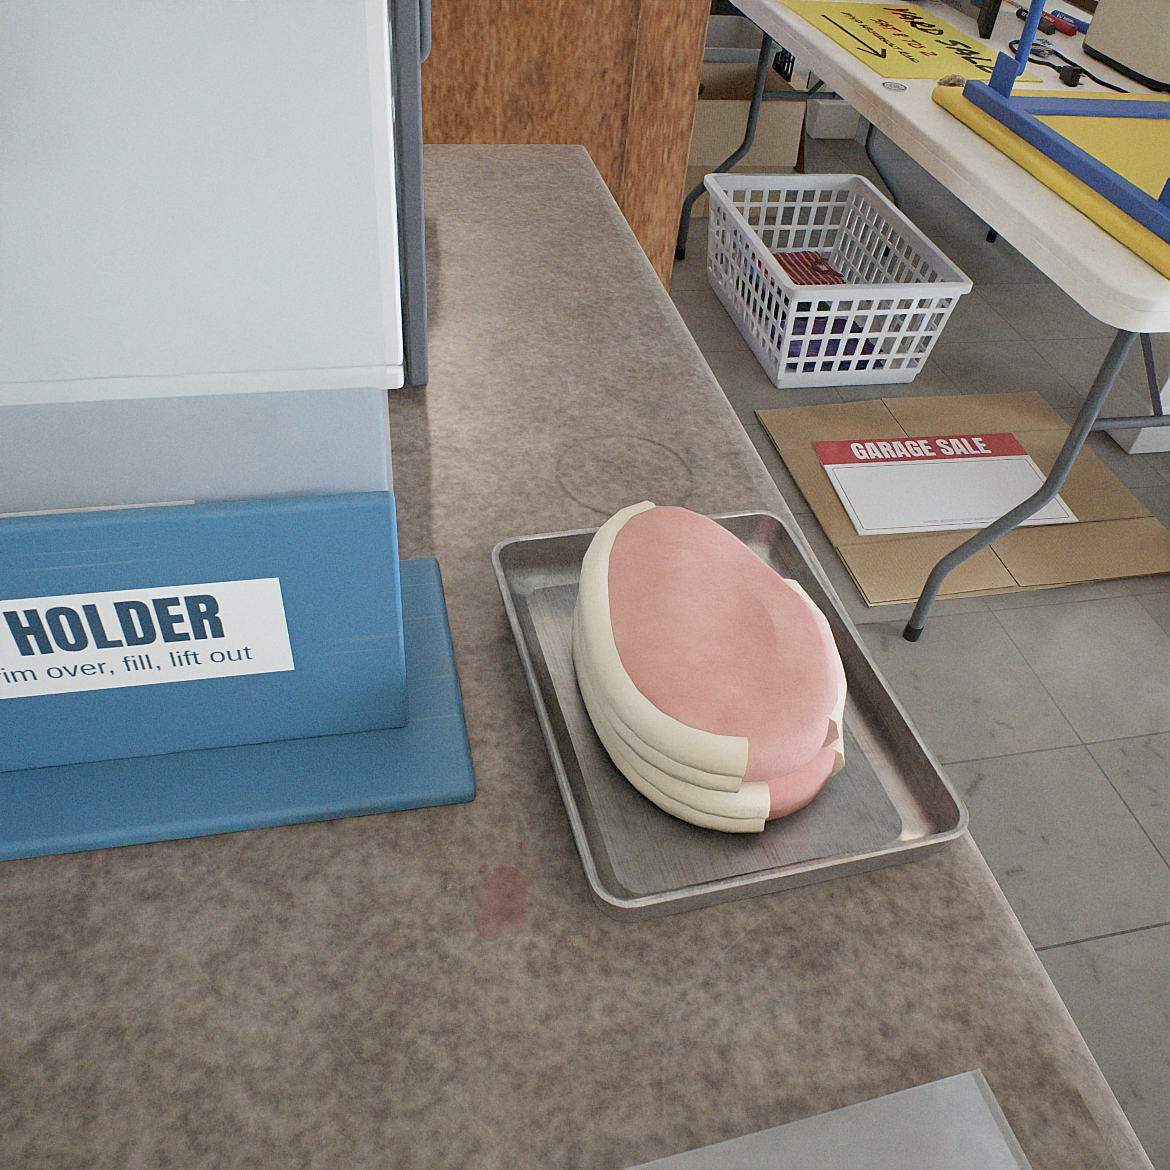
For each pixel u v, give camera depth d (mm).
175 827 319
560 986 299
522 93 1187
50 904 304
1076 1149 276
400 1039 284
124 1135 259
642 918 308
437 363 545
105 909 304
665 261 1306
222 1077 272
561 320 590
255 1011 286
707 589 360
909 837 343
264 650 312
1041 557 1905
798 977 307
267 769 337
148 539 275
